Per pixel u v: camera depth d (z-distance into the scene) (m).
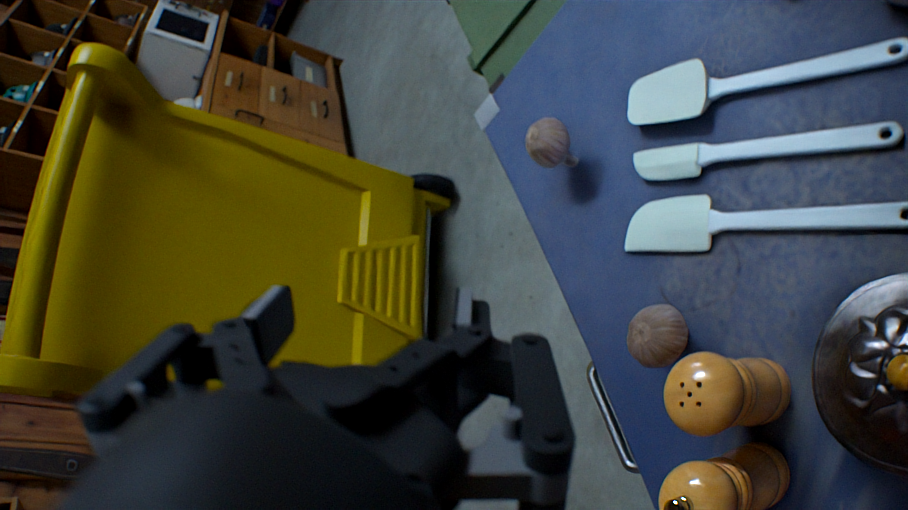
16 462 1.207
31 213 0.944
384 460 0.088
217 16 2.649
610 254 0.493
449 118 1.958
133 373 0.134
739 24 0.403
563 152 0.502
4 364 0.761
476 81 1.851
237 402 0.081
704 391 0.265
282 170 1.399
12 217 1.603
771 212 0.356
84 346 0.975
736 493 0.252
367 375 0.125
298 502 0.067
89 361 0.976
